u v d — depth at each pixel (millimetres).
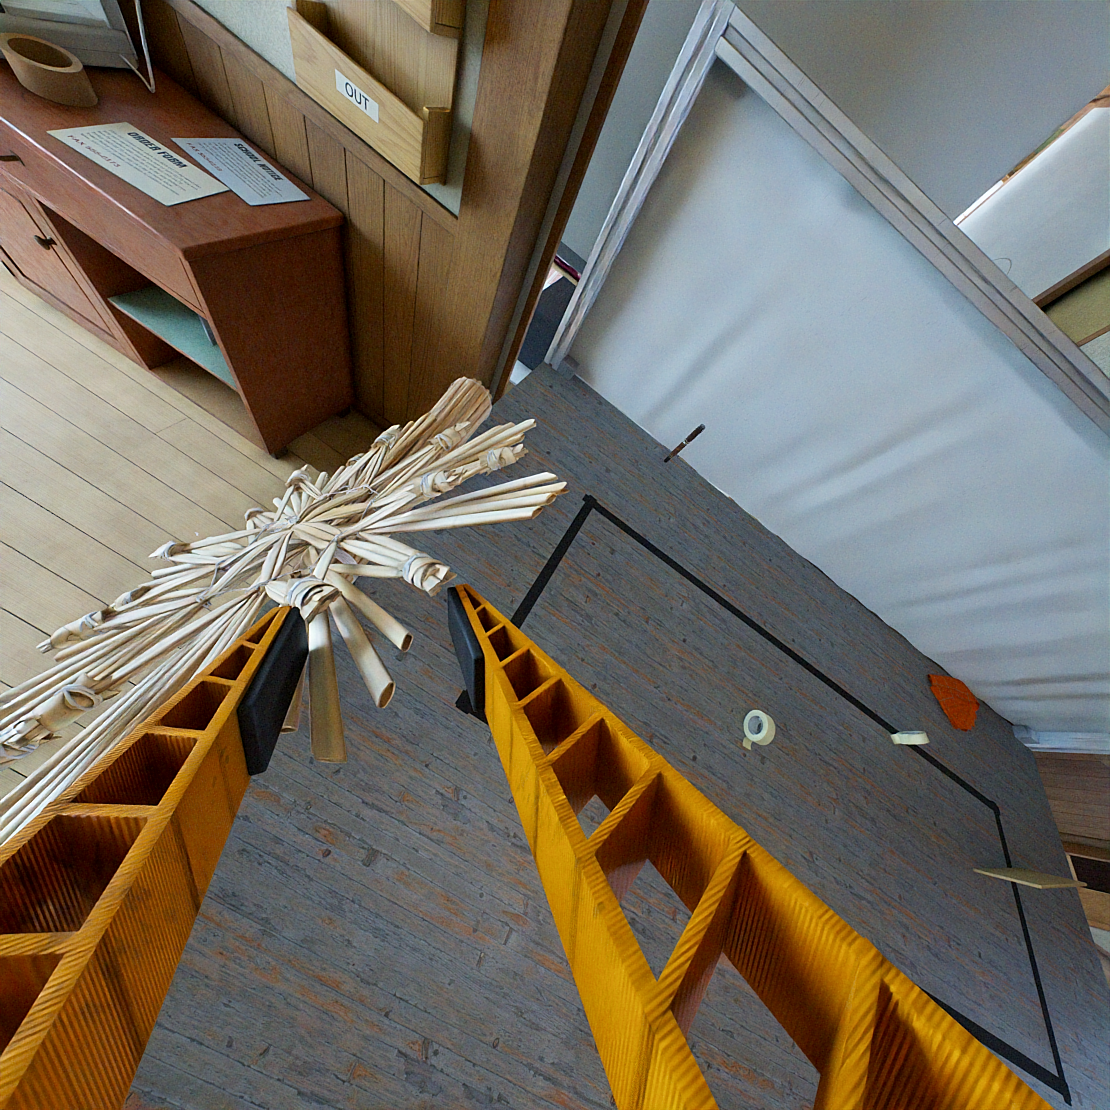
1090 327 793
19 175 775
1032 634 900
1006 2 631
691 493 942
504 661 60
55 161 679
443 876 422
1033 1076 638
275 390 1119
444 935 401
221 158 842
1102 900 1962
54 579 963
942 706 1000
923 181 799
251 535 150
